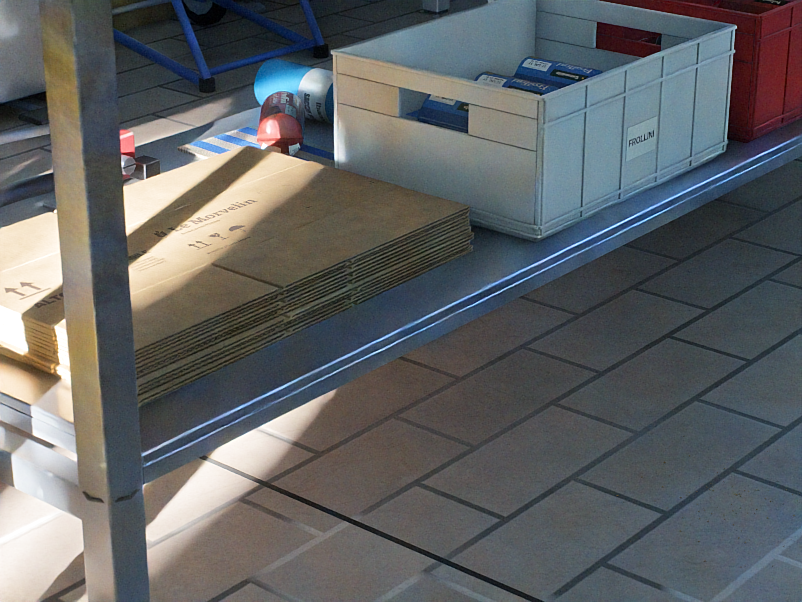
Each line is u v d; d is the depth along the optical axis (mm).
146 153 2250
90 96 1354
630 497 1920
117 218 1408
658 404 2129
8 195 1992
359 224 1854
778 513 1888
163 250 1785
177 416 1567
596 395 2151
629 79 2007
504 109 1920
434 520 1875
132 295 1678
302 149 2251
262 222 1860
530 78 2170
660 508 1898
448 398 2144
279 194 1940
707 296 2436
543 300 2424
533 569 1785
